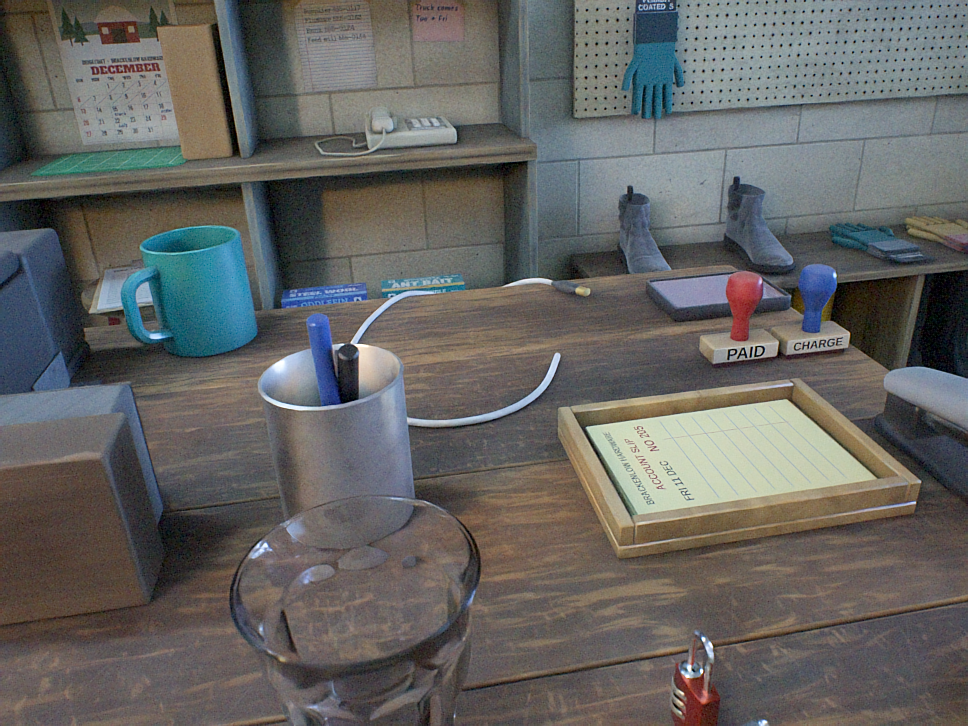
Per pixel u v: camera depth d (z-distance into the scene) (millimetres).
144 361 636
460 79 1839
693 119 1980
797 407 511
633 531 388
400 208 1943
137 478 379
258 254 1625
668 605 364
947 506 423
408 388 575
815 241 2094
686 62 1892
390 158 1576
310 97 1796
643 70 1818
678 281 722
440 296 745
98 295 1645
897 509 414
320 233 1933
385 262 1994
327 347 342
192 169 1519
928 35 1971
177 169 1521
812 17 1900
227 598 380
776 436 468
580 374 584
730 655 335
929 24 1959
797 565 385
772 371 577
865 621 350
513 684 326
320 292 1739
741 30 1883
